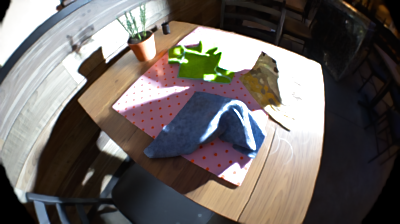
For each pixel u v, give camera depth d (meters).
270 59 0.357
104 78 0.467
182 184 0.254
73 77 0.425
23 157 0.220
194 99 0.372
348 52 1.013
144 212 0.412
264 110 0.347
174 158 0.290
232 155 0.285
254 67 0.401
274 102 0.356
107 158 0.726
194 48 0.526
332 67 1.329
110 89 0.429
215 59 0.444
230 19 1.817
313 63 0.460
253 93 0.377
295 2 1.068
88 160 0.585
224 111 0.305
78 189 0.521
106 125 0.345
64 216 0.180
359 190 0.505
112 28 0.511
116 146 0.781
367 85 1.249
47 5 0.220
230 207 0.218
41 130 0.318
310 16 2.819
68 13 0.296
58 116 0.393
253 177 0.252
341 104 1.126
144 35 0.450
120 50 0.600
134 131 0.334
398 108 0.458
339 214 0.463
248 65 0.455
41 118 0.316
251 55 0.488
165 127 0.323
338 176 0.690
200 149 0.298
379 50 0.638
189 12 0.960
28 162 0.241
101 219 0.637
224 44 0.536
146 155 0.291
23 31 0.174
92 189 0.628
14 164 0.165
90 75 0.499
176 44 0.559
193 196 0.238
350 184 0.593
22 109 0.230
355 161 0.706
